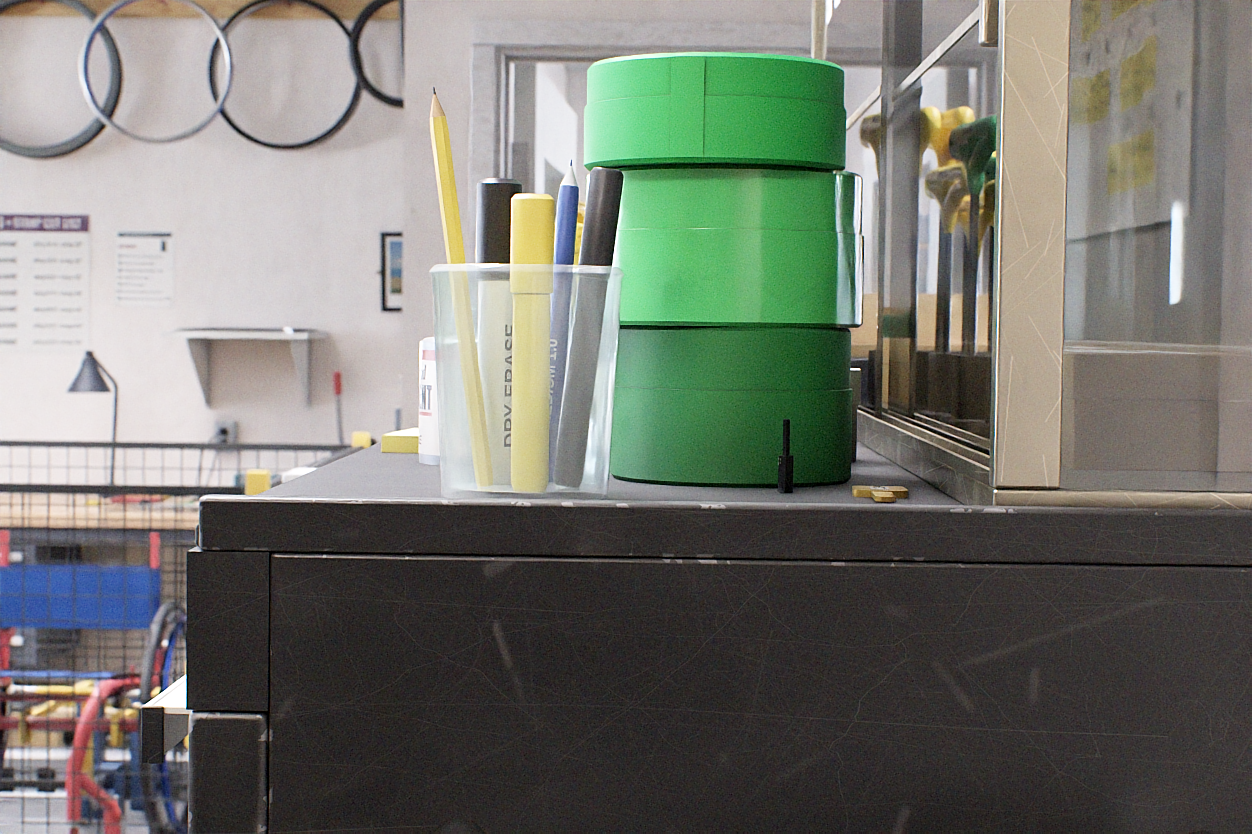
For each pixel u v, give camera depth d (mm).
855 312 970
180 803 5528
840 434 962
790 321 938
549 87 4178
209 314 7542
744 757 761
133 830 5232
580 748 762
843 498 886
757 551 758
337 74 7497
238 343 7545
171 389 7556
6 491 4081
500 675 762
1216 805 760
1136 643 757
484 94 3776
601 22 3767
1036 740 760
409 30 3785
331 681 763
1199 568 756
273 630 762
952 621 758
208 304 7541
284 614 762
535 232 848
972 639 758
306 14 7470
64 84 7514
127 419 7564
